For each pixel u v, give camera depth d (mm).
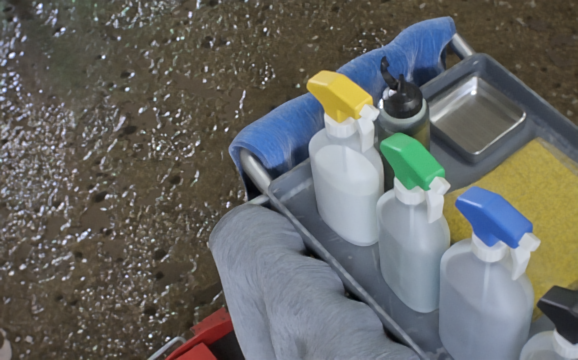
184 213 2397
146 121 2574
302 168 1308
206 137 2526
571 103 2475
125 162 2504
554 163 1294
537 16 2656
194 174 2460
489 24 2659
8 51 2776
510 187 1282
